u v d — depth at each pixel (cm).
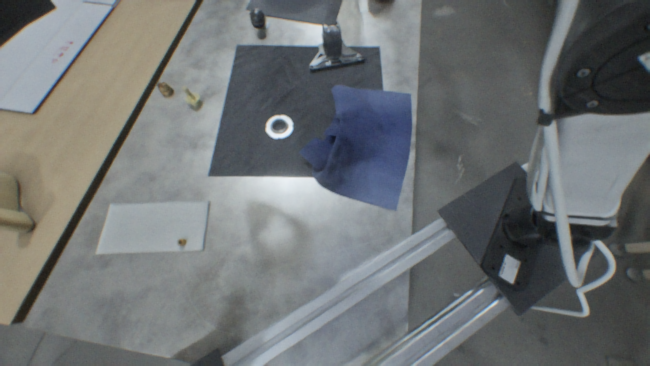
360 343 38.2
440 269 122.3
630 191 138.0
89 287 41.2
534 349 109.7
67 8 66.6
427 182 139.9
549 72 12.9
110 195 47.3
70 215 45.8
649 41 9.5
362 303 40.3
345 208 46.4
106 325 39.1
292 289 41.1
